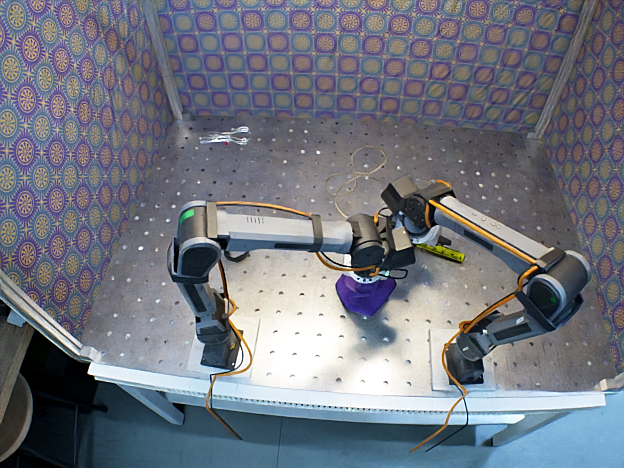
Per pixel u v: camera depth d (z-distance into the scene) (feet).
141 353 3.044
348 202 3.989
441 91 4.301
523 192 4.008
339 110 4.647
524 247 1.892
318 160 4.315
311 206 3.929
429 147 4.426
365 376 2.928
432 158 4.317
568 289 1.683
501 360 2.955
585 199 3.540
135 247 3.668
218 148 4.469
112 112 3.410
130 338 3.120
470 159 4.307
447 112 4.510
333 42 3.977
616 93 2.991
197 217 1.946
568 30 3.498
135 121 3.850
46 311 2.669
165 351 3.058
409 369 2.949
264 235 2.019
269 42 4.032
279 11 3.752
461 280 3.401
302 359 3.018
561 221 3.769
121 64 3.452
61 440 4.852
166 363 2.998
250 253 3.611
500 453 4.735
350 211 3.883
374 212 3.871
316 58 4.141
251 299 3.334
